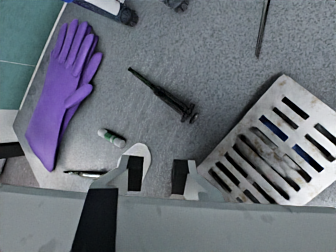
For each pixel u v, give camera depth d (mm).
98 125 379
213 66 266
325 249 84
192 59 280
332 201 208
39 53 459
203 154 279
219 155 233
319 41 207
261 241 85
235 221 93
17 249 70
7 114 526
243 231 89
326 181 183
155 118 315
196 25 275
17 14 373
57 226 80
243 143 219
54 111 417
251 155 215
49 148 436
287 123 226
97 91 376
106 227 76
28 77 484
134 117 335
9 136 582
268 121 229
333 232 92
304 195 192
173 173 138
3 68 430
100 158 381
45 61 461
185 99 288
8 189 92
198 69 276
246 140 249
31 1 373
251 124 214
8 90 474
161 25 302
